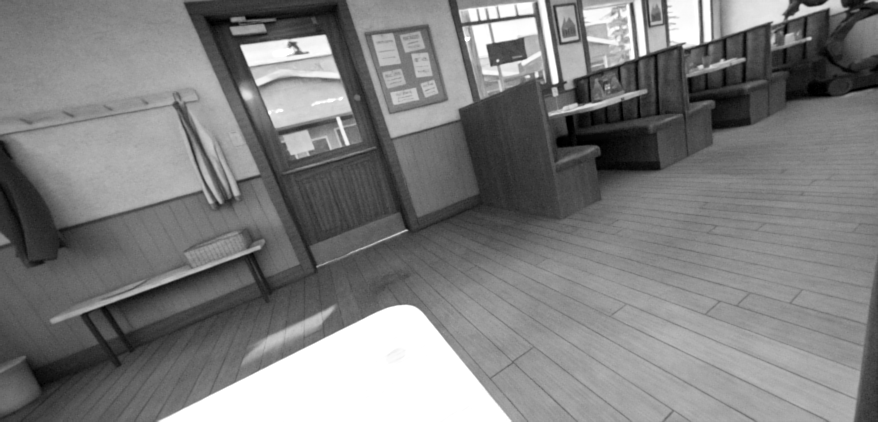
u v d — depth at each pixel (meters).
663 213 1.975
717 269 1.322
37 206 1.831
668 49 2.794
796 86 4.290
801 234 1.393
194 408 0.193
